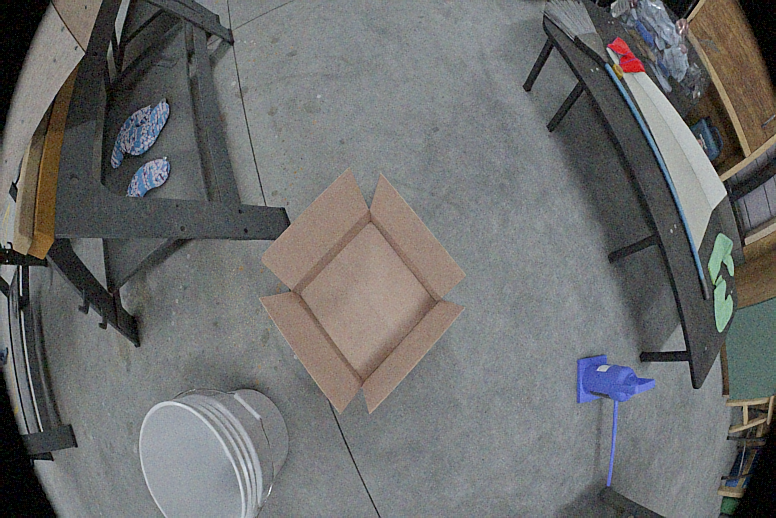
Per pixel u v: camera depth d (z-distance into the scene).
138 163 0.713
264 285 0.880
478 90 1.050
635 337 0.879
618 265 0.932
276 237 0.833
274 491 0.751
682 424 0.797
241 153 0.968
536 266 0.920
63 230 0.287
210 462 0.672
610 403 0.830
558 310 0.893
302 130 0.990
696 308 0.581
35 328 0.748
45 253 0.254
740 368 0.665
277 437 0.703
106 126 0.742
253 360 0.833
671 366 0.854
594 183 0.995
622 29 0.800
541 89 1.072
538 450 0.800
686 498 0.700
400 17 1.122
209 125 0.779
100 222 0.373
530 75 0.997
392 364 0.715
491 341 0.869
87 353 0.779
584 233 0.951
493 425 0.818
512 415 0.824
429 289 0.854
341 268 0.894
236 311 0.860
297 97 1.019
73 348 0.773
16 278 0.581
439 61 1.073
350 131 0.993
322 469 0.776
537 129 1.028
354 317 0.866
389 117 1.009
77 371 0.754
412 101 1.027
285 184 0.948
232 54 1.069
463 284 0.901
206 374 0.814
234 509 0.559
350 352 0.846
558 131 1.032
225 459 0.743
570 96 0.850
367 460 0.788
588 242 0.945
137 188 0.668
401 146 0.987
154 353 0.813
